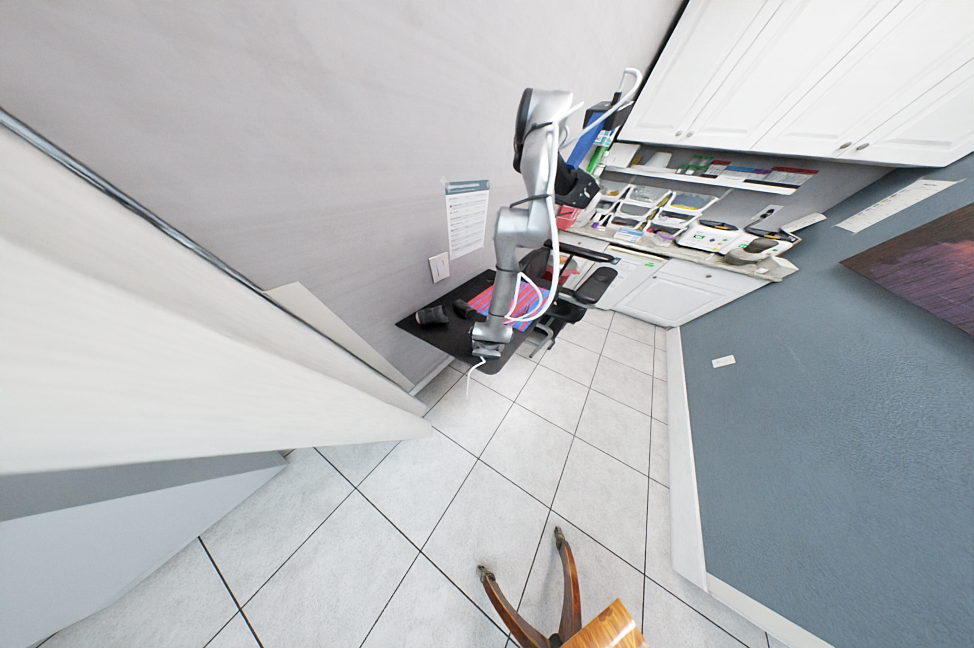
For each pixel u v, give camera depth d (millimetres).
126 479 519
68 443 76
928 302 669
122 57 154
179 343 104
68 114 151
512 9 357
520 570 766
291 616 653
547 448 1091
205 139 200
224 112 200
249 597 672
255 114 214
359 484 911
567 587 647
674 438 1156
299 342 221
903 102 838
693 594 760
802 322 987
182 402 106
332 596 688
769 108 992
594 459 1071
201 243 238
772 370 964
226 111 200
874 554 505
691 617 721
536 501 922
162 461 613
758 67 930
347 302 452
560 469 1023
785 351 968
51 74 141
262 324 181
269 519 807
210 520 760
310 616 656
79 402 78
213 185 220
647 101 1154
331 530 800
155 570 695
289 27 200
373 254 431
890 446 580
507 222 244
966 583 412
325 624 648
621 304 1960
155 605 646
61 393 74
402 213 427
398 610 679
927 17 720
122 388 87
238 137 215
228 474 707
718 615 729
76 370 77
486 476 975
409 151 363
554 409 1260
